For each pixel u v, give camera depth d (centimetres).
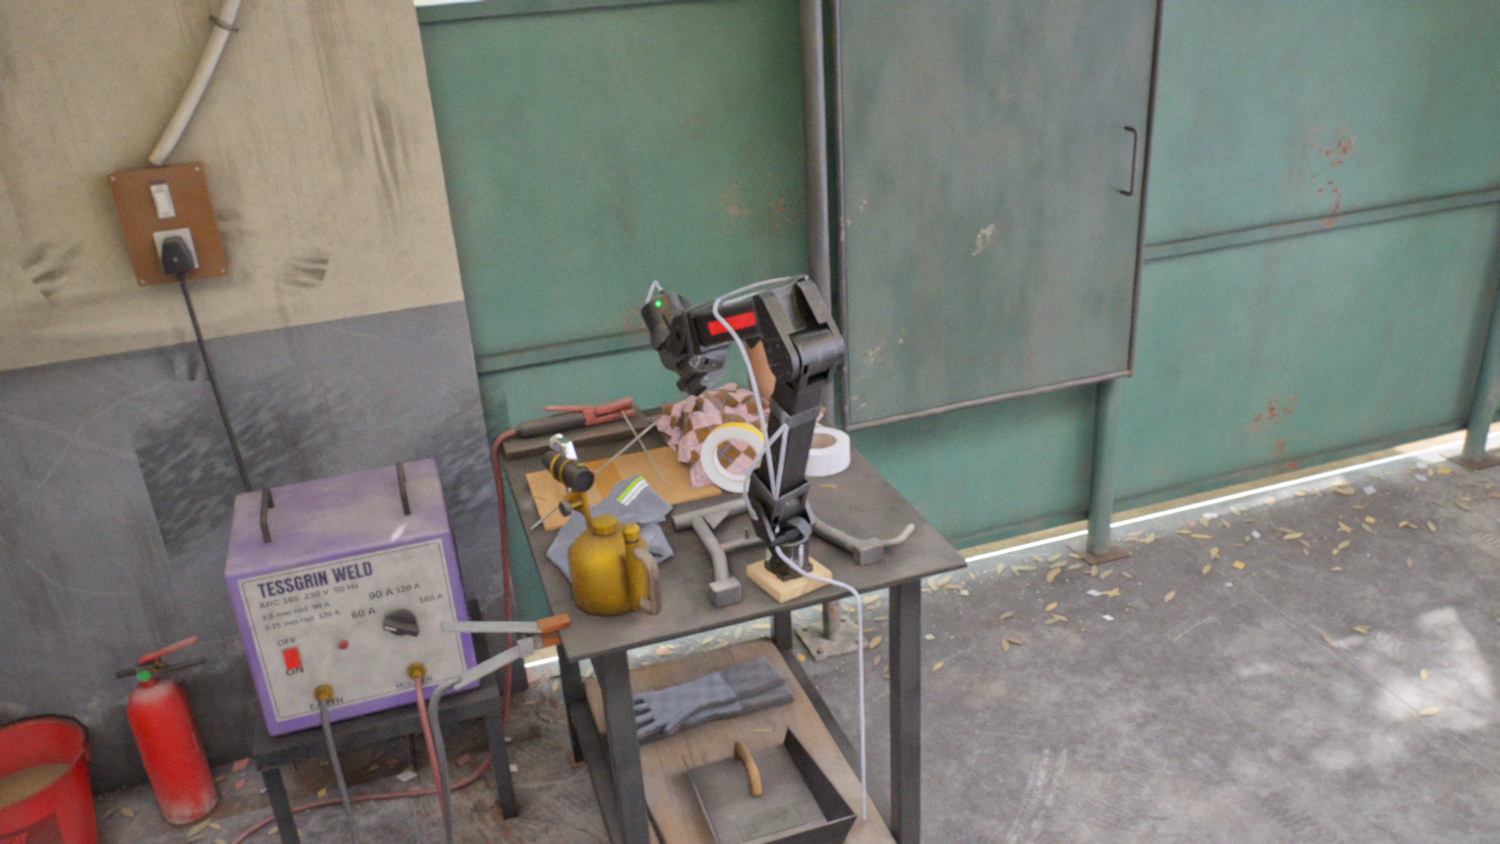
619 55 229.2
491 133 227.0
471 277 236.4
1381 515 320.9
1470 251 322.3
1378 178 302.1
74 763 218.8
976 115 242.8
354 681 212.9
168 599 236.1
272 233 216.1
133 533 228.8
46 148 199.3
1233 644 272.2
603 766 222.8
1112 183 259.7
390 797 240.8
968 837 222.5
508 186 231.9
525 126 228.6
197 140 206.2
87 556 227.7
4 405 212.6
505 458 213.9
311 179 214.7
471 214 231.7
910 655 183.0
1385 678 258.0
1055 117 248.9
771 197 250.6
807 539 167.2
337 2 205.0
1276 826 220.6
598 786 217.9
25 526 221.8
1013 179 251.3
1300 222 296.8
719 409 213.7
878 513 187.5
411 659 214.9
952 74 237.6
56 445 218.1
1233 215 291.7
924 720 254.0
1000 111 244.2
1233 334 306.4
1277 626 277.6
